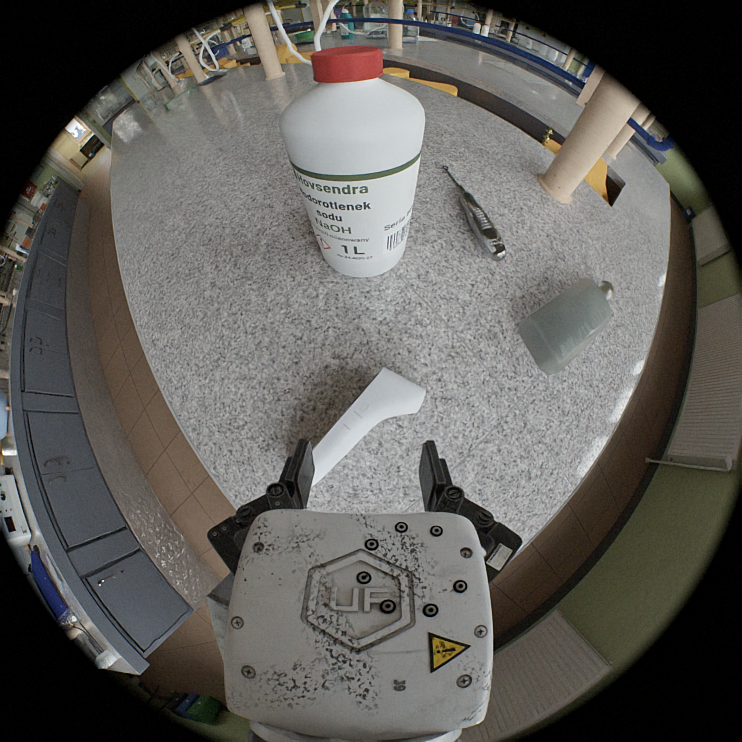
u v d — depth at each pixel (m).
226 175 0.296
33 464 0.385
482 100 0.397
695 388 0.703
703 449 0.458
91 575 0.385
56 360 0.791
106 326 1.287
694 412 0.649
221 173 0.298
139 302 0.278
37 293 0.659
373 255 0.212
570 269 0.248
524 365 0.240
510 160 0.273
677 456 0.669
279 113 0.317
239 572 0.072
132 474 1.058
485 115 0.293
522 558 0.986
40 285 0.694
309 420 0.246
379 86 0.073
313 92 0.076
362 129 0.087
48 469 0.471
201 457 0.249
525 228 0.257
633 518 0.814
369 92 0.074
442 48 0.393
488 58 0.380
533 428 0.232
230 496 0.241
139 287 0.281
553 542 0.980
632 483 0.962
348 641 0.051
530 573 0.966
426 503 0.143
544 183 0.259
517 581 0.967
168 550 0.918
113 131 0.599
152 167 0.335
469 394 0.240
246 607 0.059
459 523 0.094
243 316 0.262
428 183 0.270
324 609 0.062
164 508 1.116
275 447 0.245
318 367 0.251
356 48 0.050
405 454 0.238
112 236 1.429
